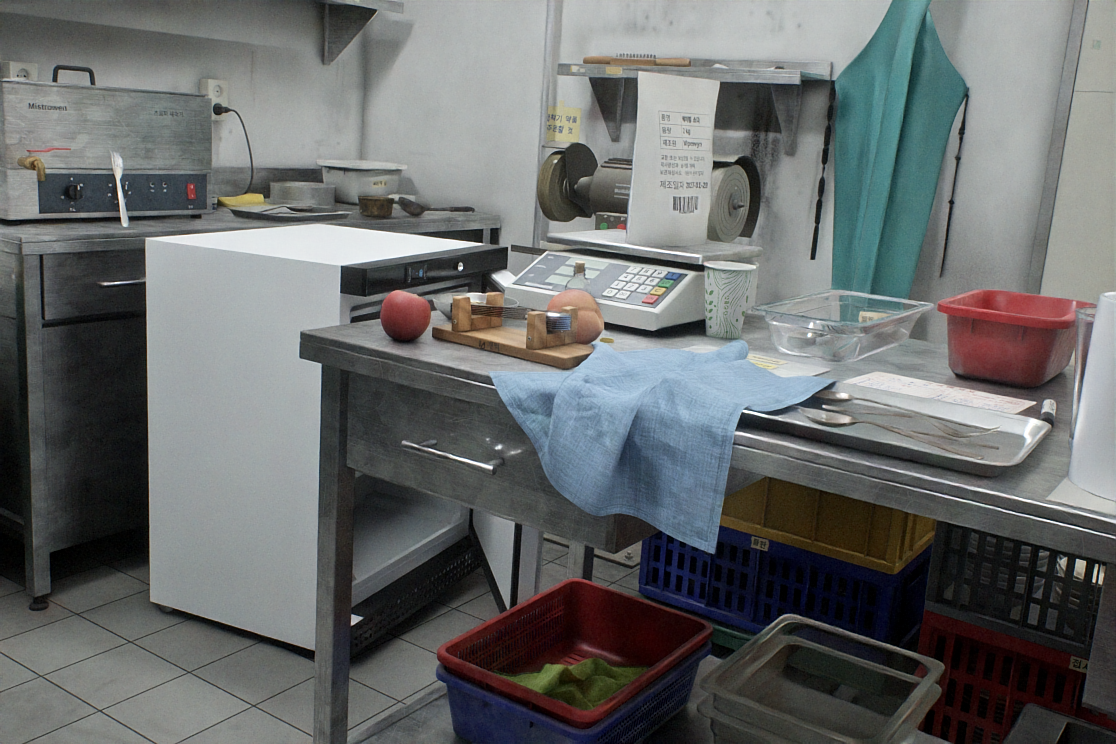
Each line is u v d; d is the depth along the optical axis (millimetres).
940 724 2112
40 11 2899
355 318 2826
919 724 2144
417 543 2616
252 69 3474
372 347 1453
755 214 2919
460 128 3647
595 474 1235
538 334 1426
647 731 1763
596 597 1989
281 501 2315
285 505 2312
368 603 2388
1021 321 1426
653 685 1709
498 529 2413
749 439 1150
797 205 3009
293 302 2214
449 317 1682
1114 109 2500
